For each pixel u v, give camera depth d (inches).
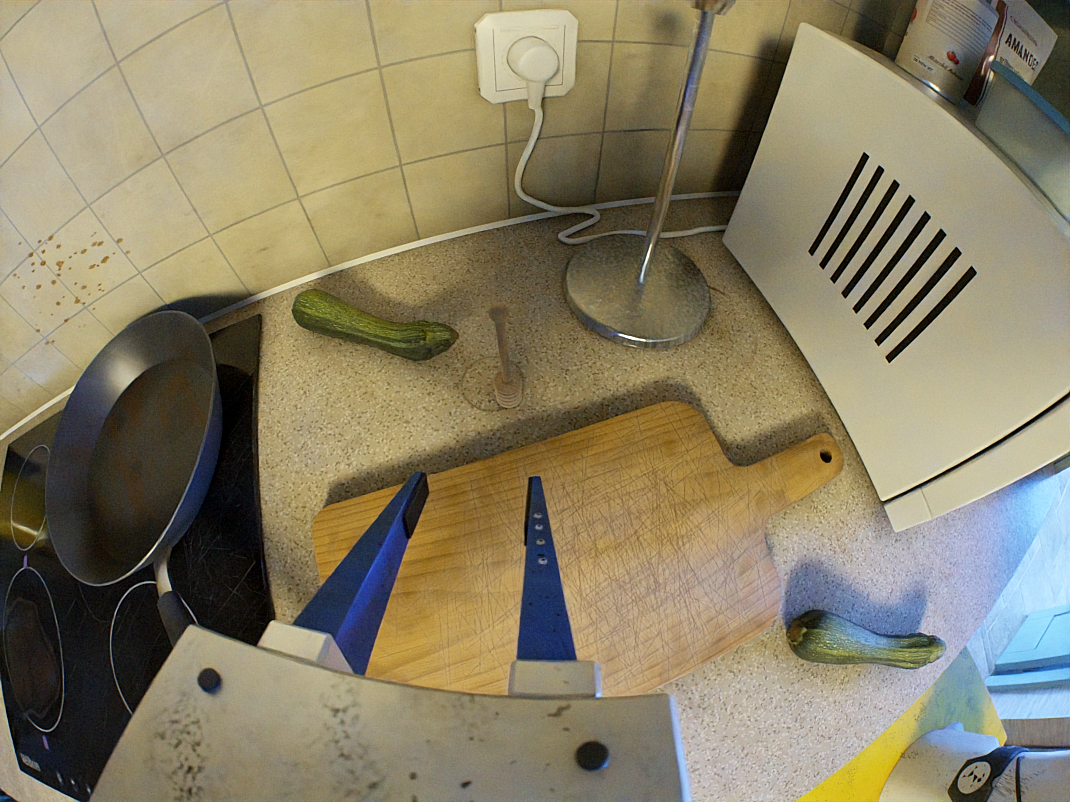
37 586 8.40
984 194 4.81
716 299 15.25
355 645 4.24
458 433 12.67
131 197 8.86
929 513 8.70
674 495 11.04
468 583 9.99
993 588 9.06
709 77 12.51
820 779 7.16
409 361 13.86
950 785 5.13
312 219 13.56
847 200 9.20
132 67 5.43
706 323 14.68
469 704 2.69
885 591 9.87
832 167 9.20
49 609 8.10
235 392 13.06
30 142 4.50
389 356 13.96
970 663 9.75
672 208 17.91
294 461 12.16
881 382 10.06
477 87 11.31
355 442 12.50
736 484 11.15
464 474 11.34
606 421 12.09
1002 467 5.95
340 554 10.22
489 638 9.35
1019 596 34.77
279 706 2.40
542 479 11.29
